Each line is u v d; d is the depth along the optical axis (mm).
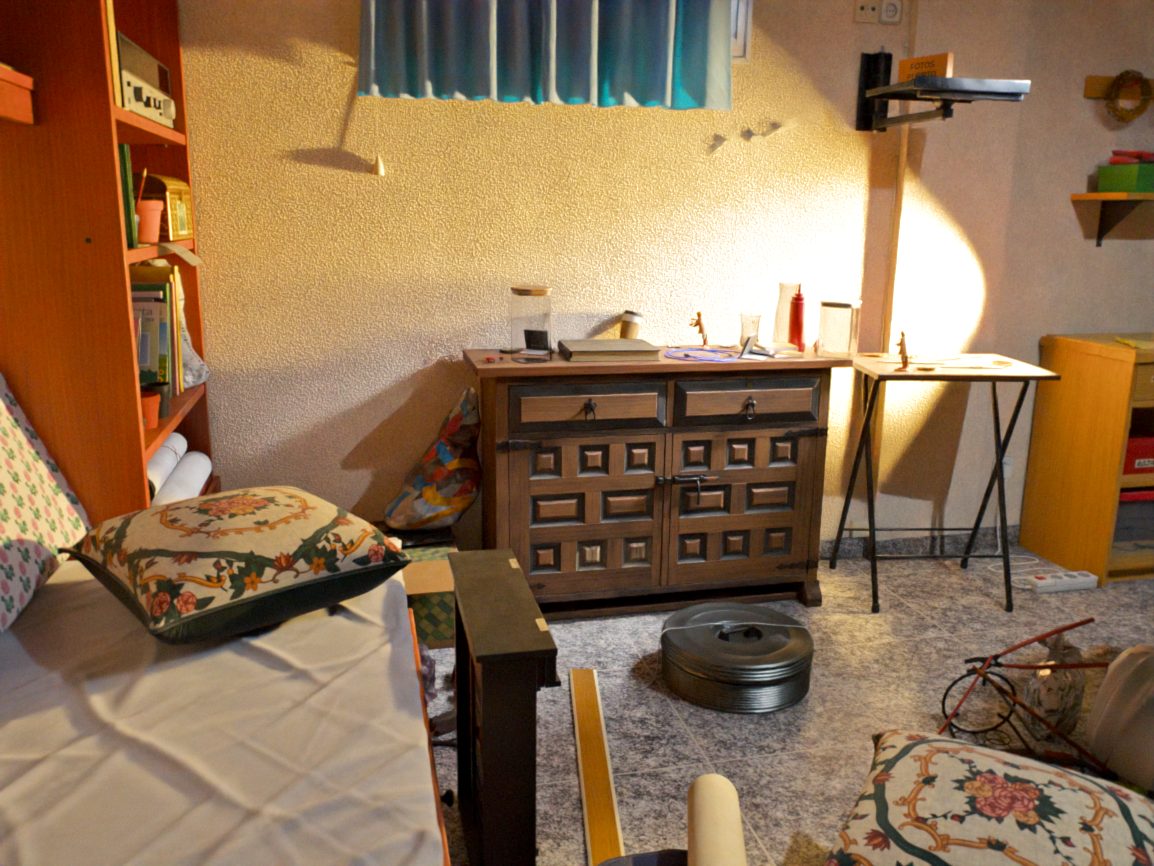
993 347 3230
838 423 3205
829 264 3070
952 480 3308
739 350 2886
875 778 1515
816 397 2769
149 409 2090
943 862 1310
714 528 2790
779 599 2930
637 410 2640
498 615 1515
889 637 2695
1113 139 3213
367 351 2788
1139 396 2957
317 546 1503
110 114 1721
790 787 1982
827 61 2921
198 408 2666
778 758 2087
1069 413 3197
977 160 3063
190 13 2490
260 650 1432
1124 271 3338
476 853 1714
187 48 2507
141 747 1171
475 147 2733
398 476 2892
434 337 2825
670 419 2681
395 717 1258
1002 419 3355
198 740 1195
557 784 1981
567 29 2664
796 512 2843
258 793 1090
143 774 1122
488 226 2790
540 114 2755
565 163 2803
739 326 3045
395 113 2662
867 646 2637
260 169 2613
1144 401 2966
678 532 2766
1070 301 3314
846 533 3308
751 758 2086
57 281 1761
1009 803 1401
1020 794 1422
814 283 3073
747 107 2894
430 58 2564
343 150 2652
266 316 2701
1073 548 3202
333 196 2672
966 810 1389
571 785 1978
